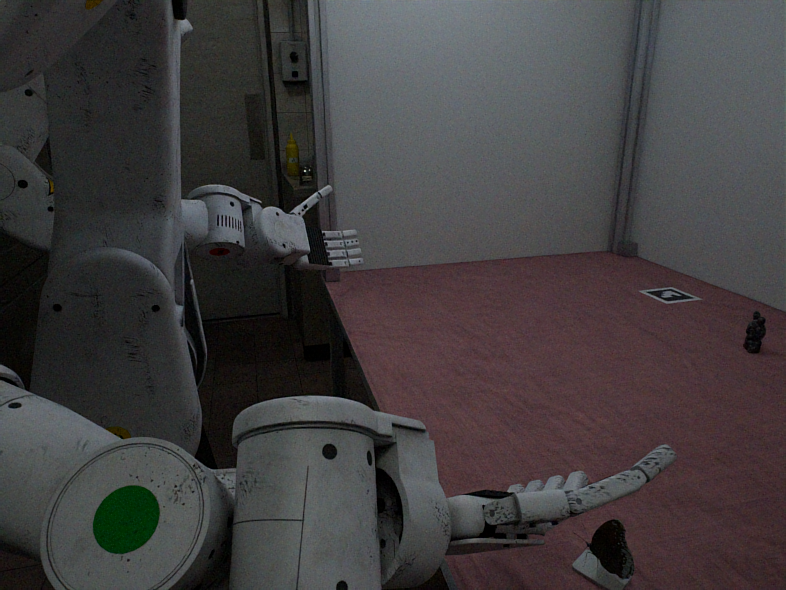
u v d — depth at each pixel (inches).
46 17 11.57
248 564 10.21
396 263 57.33
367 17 49.34
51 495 10.34
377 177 54.06
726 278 48.65
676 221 53.88
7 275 74.21
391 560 13.02
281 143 121.77
